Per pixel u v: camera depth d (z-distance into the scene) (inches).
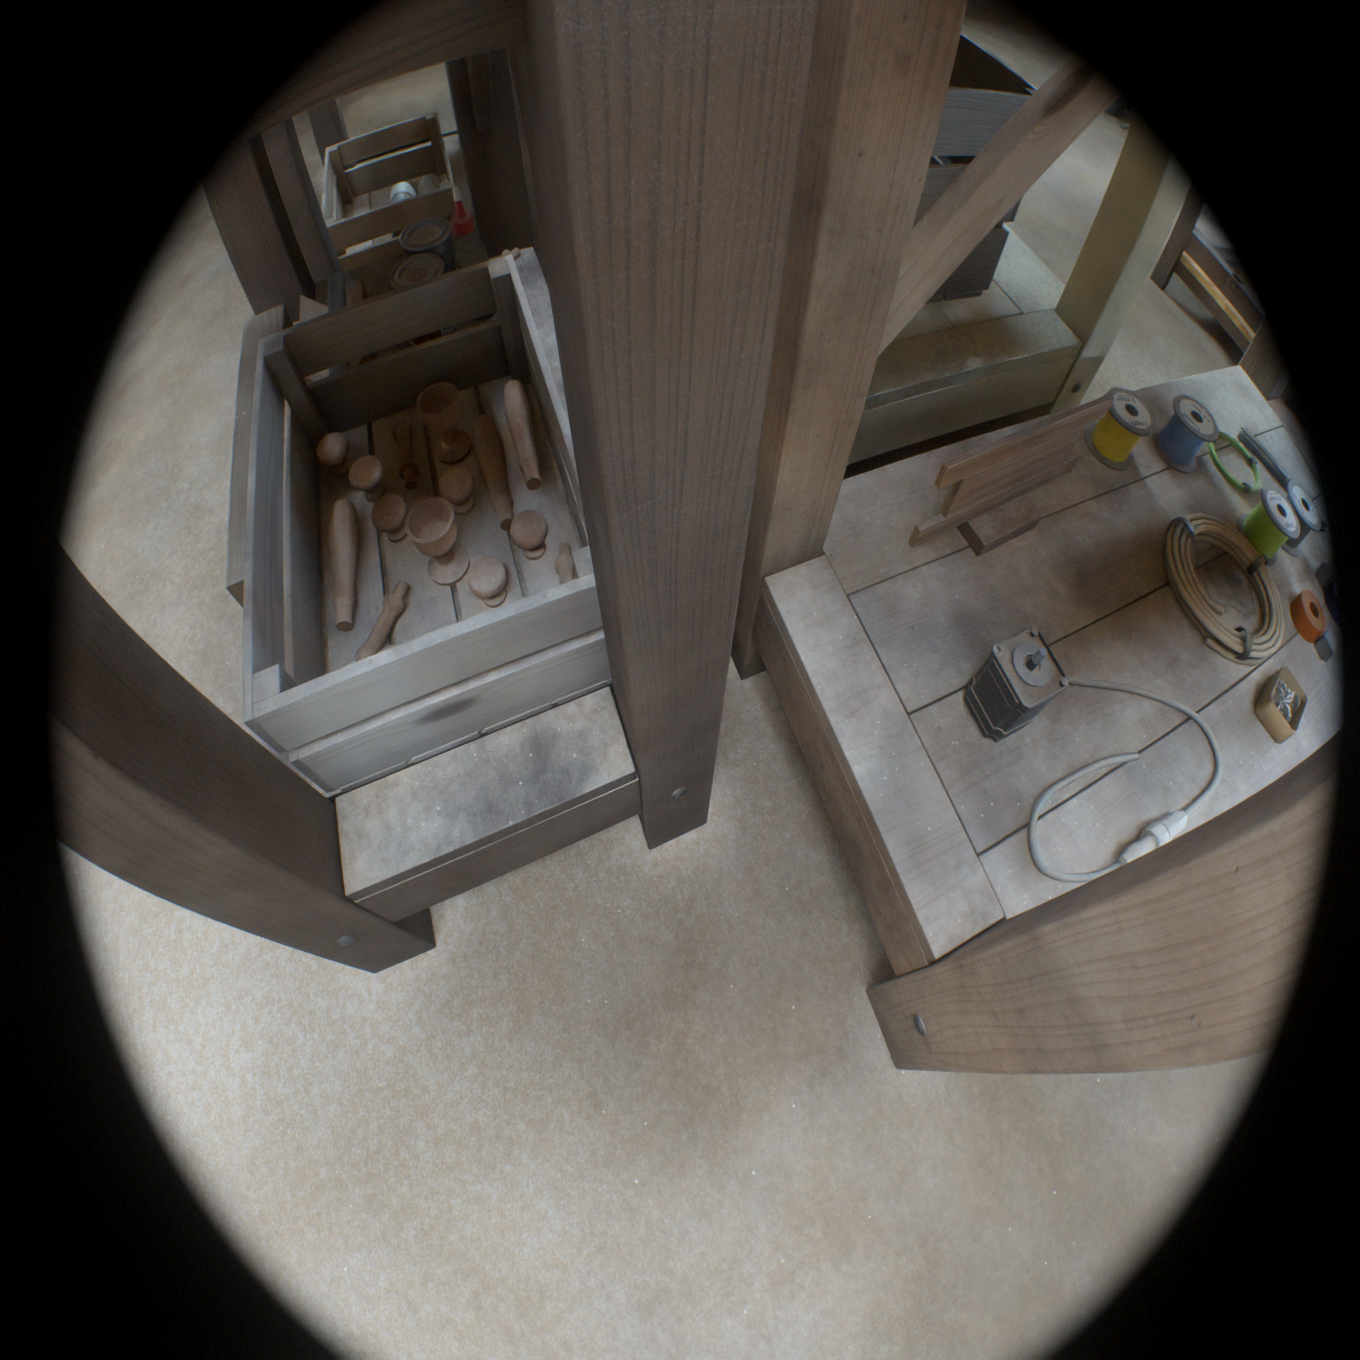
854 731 21.81
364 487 23.12
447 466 25.02
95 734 9.02
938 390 31.09
